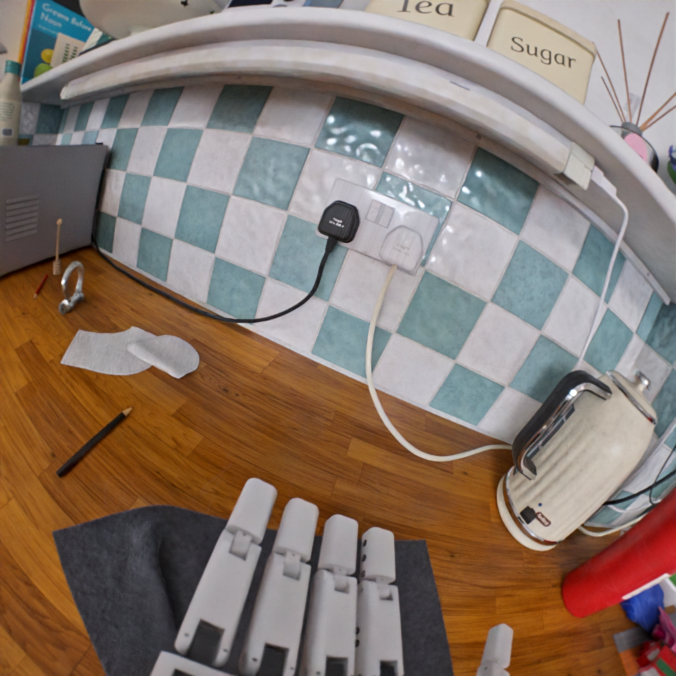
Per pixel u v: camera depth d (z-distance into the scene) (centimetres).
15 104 15.7
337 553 9.5
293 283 43.3
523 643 11.6
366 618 6.9
